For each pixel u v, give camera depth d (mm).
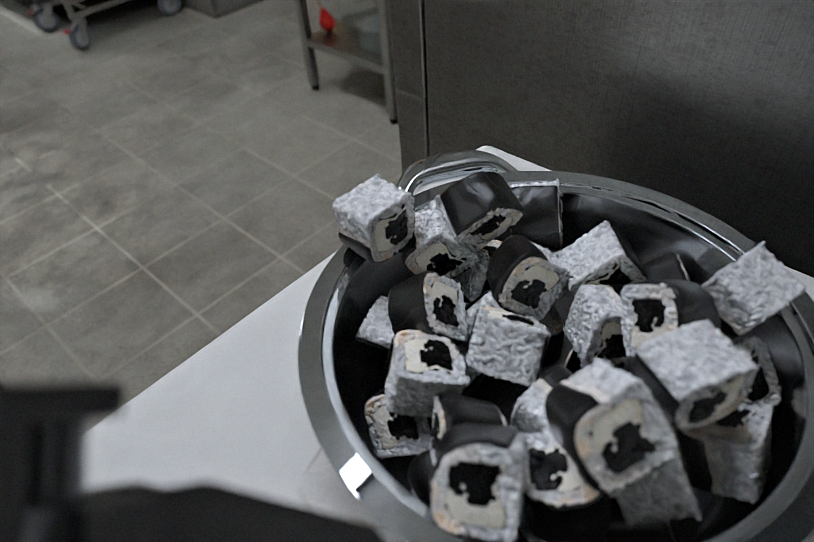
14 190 2112
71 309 1664
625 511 253
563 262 349
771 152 542
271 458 358
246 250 1802
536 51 654
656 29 551
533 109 702
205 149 2235
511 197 338
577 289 338
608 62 603
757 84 518
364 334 342
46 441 102
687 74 555
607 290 328
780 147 535
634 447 224
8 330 1620
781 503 235
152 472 356
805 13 466
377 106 2394
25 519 85
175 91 2597
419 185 429
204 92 2574
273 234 1849
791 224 567
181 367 414
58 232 1921
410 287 321
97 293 1704
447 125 819
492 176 341
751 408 275
